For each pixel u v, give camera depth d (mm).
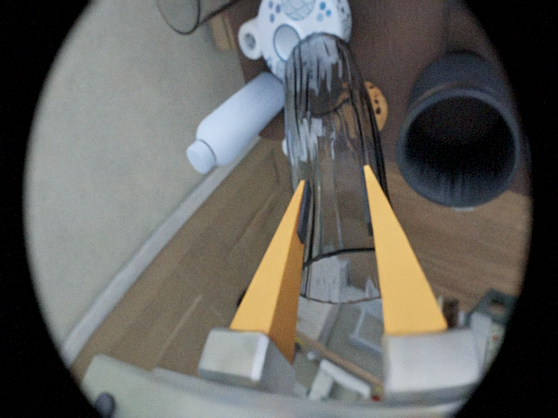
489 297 1335
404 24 260
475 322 1448
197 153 315
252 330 58
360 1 271
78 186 572
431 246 1402
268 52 295
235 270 1293
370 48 302
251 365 50
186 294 1023
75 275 602
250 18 371
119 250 712
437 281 1556
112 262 698
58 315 564
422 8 237
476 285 1358
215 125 326
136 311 806
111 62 570
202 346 1195
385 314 50
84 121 550
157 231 811
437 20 235
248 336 56
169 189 829
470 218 1125
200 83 837
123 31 572
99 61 543
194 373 1181
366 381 1473
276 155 1383
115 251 701
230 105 351
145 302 834
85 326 630
